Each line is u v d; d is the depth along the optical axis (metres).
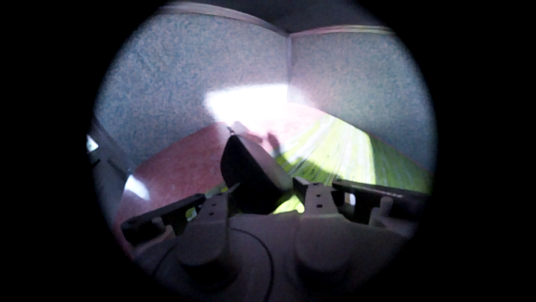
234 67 0.377
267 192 0.080
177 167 0.234
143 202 0.118
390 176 0.145
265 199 0.080
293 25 0.742
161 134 0.288
